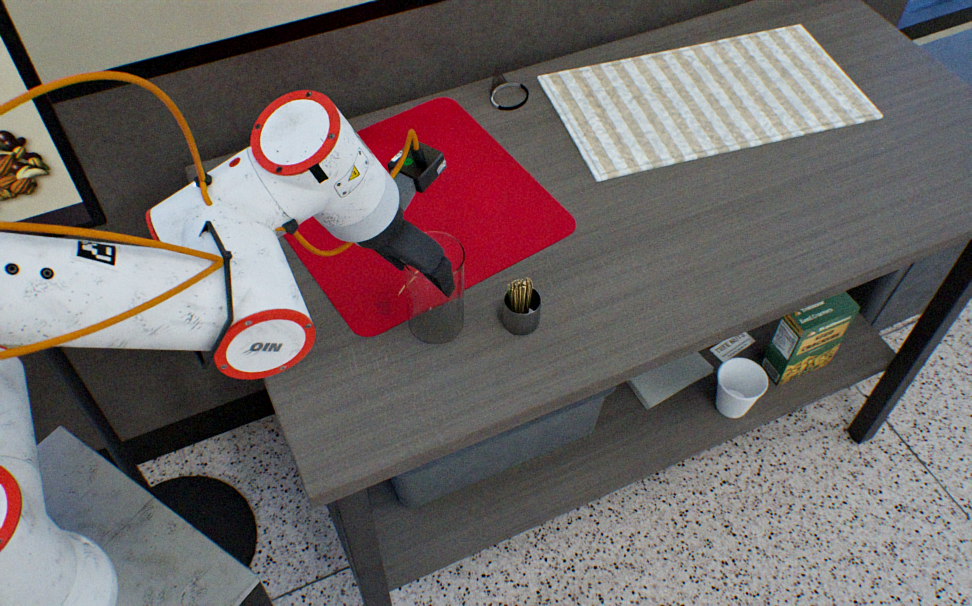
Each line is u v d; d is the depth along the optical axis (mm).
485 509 1550
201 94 1301
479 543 1511
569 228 1231
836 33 1516
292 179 729
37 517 803
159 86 1262
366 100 1441
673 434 1643
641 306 1150
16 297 576
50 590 829
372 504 1555
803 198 1272
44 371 1572
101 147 1293
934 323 1583
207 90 1300
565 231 1227
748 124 1364
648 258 1201
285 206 748
